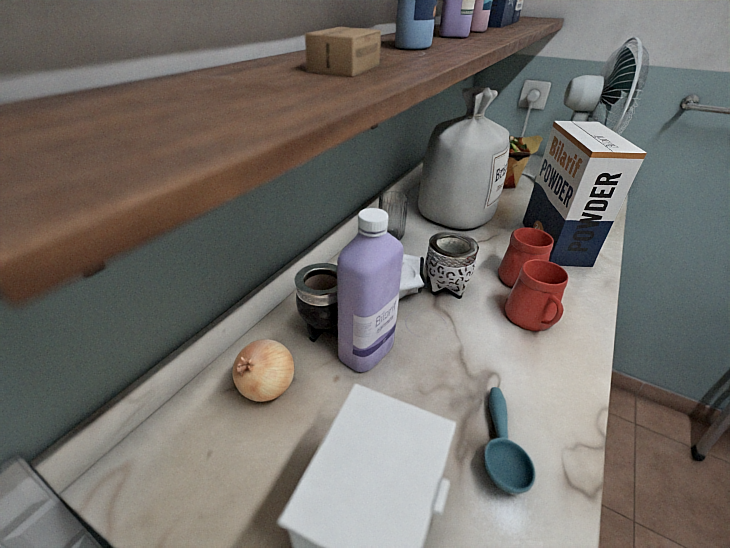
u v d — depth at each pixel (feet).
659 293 4.727
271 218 2.157
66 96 1.117
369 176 3.026
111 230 0.610
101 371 1.554
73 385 1.473
